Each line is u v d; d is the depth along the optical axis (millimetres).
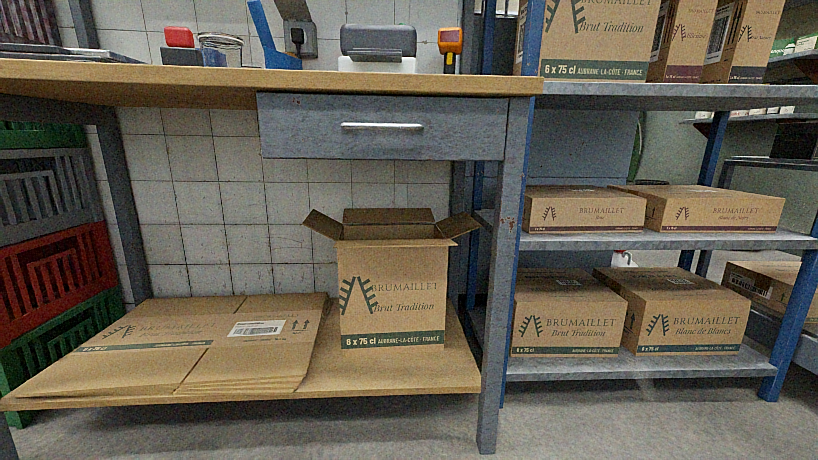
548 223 961
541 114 1385
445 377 895
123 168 1163
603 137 1424
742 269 1263
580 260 1564
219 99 825
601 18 874
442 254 926
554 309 1040
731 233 1001
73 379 828
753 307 1185
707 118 2888
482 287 1570
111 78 585
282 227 1279
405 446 907
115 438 924
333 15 1109
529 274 1238
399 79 611
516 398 1080
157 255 1278
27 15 975
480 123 667
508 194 710
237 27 1102
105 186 1204
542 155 1428
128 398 814
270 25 1105
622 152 1446
